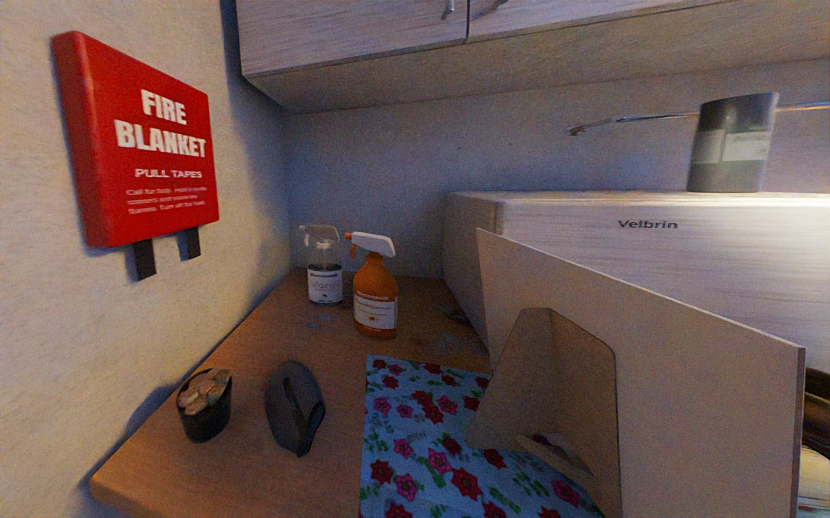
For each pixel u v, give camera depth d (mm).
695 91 510
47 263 227
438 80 517
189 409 265
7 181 203
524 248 253
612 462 190
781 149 488
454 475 237
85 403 256
